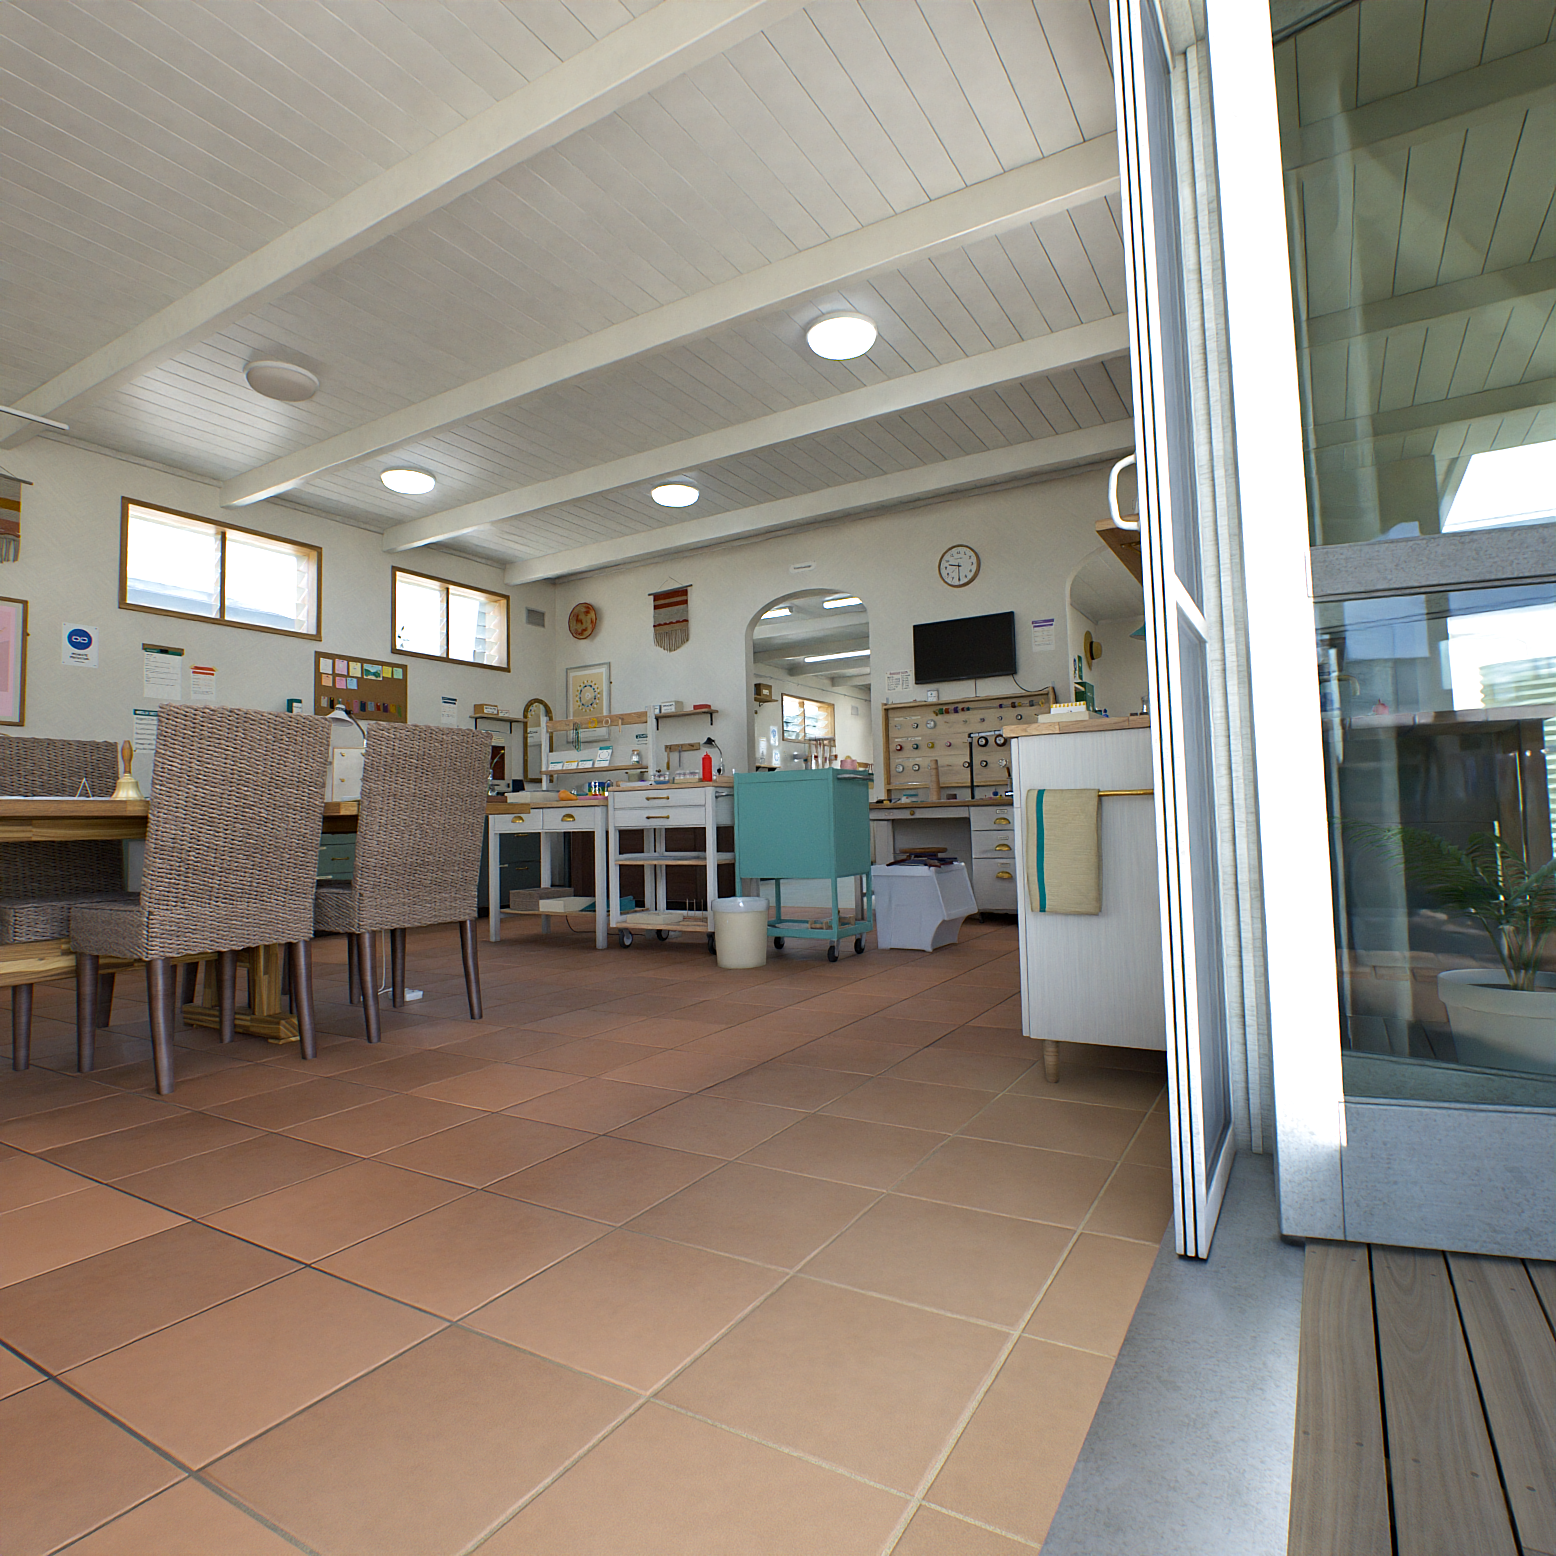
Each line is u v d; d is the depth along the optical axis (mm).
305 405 4892
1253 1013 1734
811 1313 1211
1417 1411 973
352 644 6674
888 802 6005
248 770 2505
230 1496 894
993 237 3621
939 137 3077
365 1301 1266
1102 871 2138
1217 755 1798
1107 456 5880
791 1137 1895
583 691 8235
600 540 7357
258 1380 1084
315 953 4993
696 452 5419
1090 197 3144
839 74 2803
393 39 2630
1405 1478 875
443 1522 854
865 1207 1542
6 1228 1521
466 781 3133
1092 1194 1568
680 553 7714
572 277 3818
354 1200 1618
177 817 2372
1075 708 2269
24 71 2688
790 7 2374
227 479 5873
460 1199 1614
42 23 2531
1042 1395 1024
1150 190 1432
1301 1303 1198
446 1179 1713
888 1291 1263
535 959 4574
